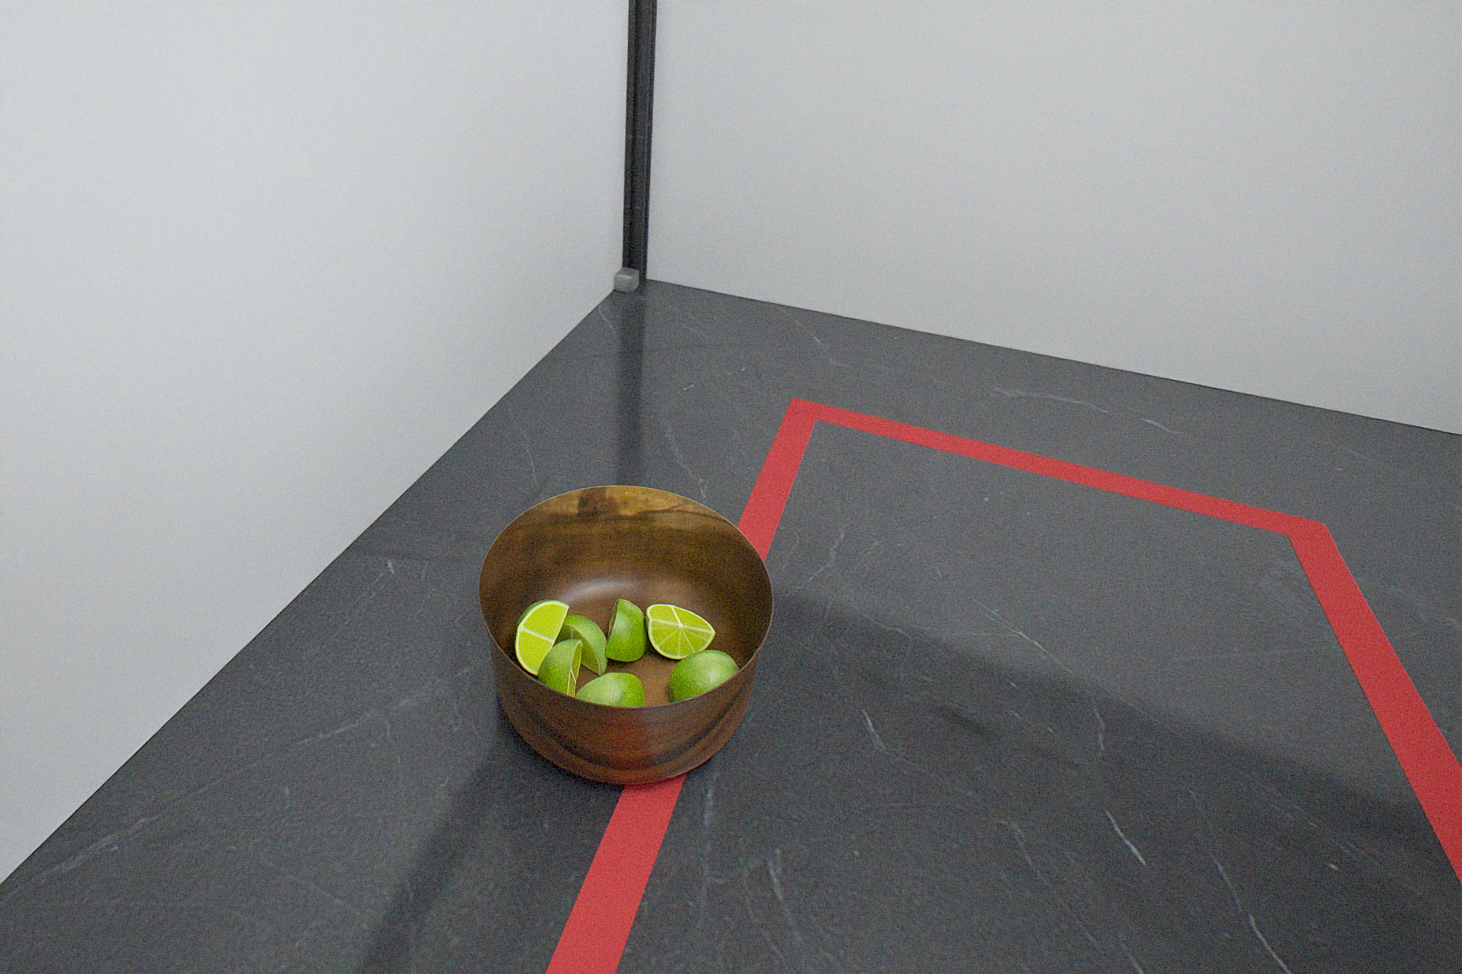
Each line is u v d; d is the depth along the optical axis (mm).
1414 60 779
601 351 1034
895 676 592
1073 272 976
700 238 1175
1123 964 433
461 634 626
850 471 812
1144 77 873
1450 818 507
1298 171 847
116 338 468
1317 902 462
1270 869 477
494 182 832
